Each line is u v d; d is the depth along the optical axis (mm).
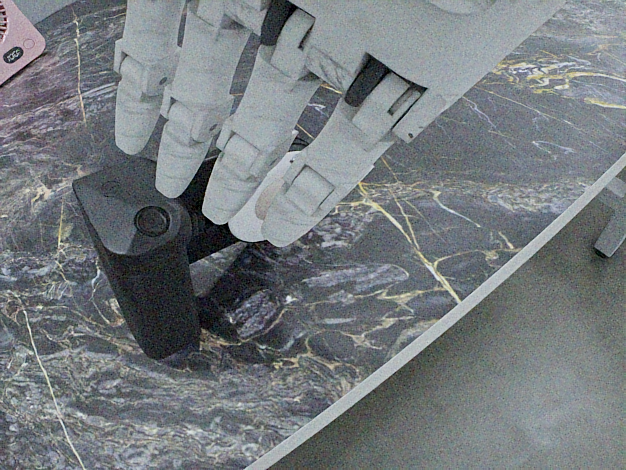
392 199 247
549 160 243
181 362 217
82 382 221
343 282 225
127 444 199
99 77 393
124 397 212
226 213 134
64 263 267
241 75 339
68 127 353
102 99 365
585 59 290
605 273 944
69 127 352
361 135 82
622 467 727
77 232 279
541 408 826
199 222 207
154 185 158
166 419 203
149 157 304
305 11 61
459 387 881
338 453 855
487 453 803
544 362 872
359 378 199
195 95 100
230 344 218
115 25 468
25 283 265
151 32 91
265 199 212
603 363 844
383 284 221
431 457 820
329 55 66
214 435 196
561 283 953
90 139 334
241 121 98
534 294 953
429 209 239
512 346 903
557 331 900
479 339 925
